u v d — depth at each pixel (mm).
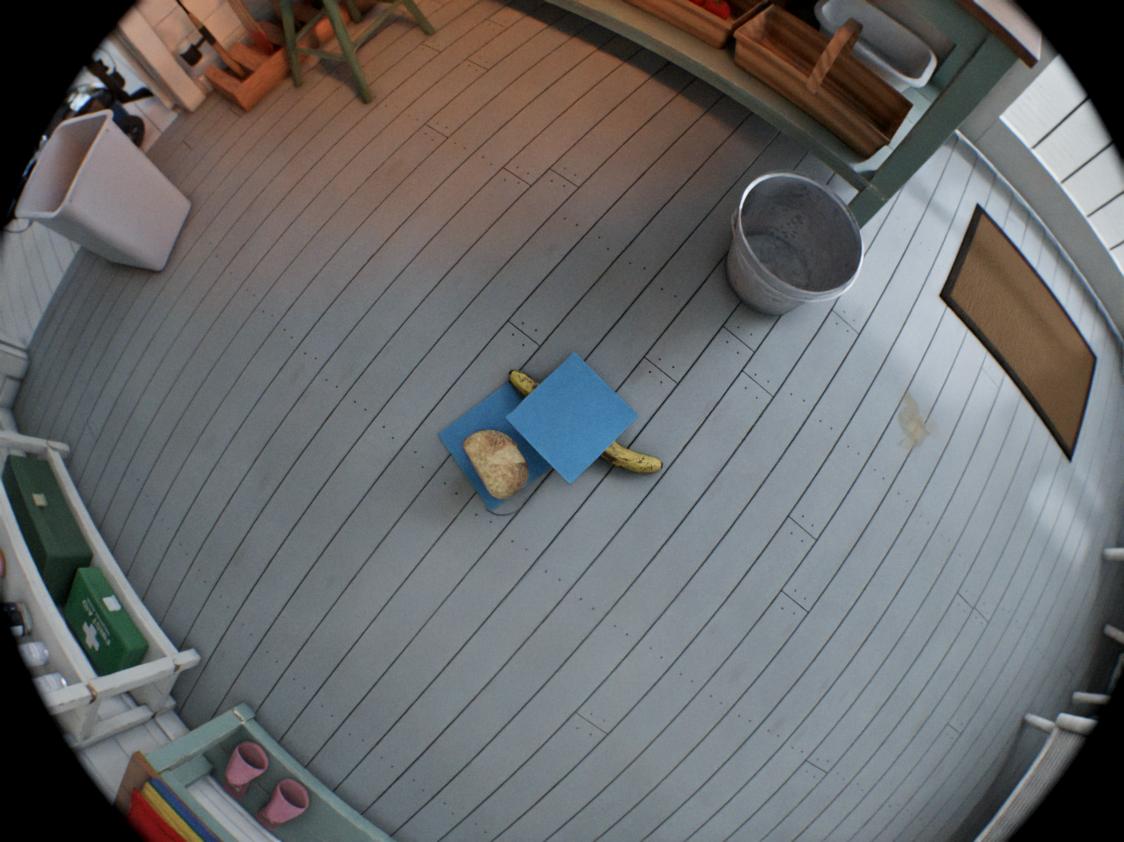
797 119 1016
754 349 1165
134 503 1110
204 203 1237
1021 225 1236
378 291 1184
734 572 1098
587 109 1256
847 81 998
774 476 1126
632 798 1020
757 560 1101
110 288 1201
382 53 1299
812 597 1088
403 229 1207
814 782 1017
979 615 1070
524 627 1082
